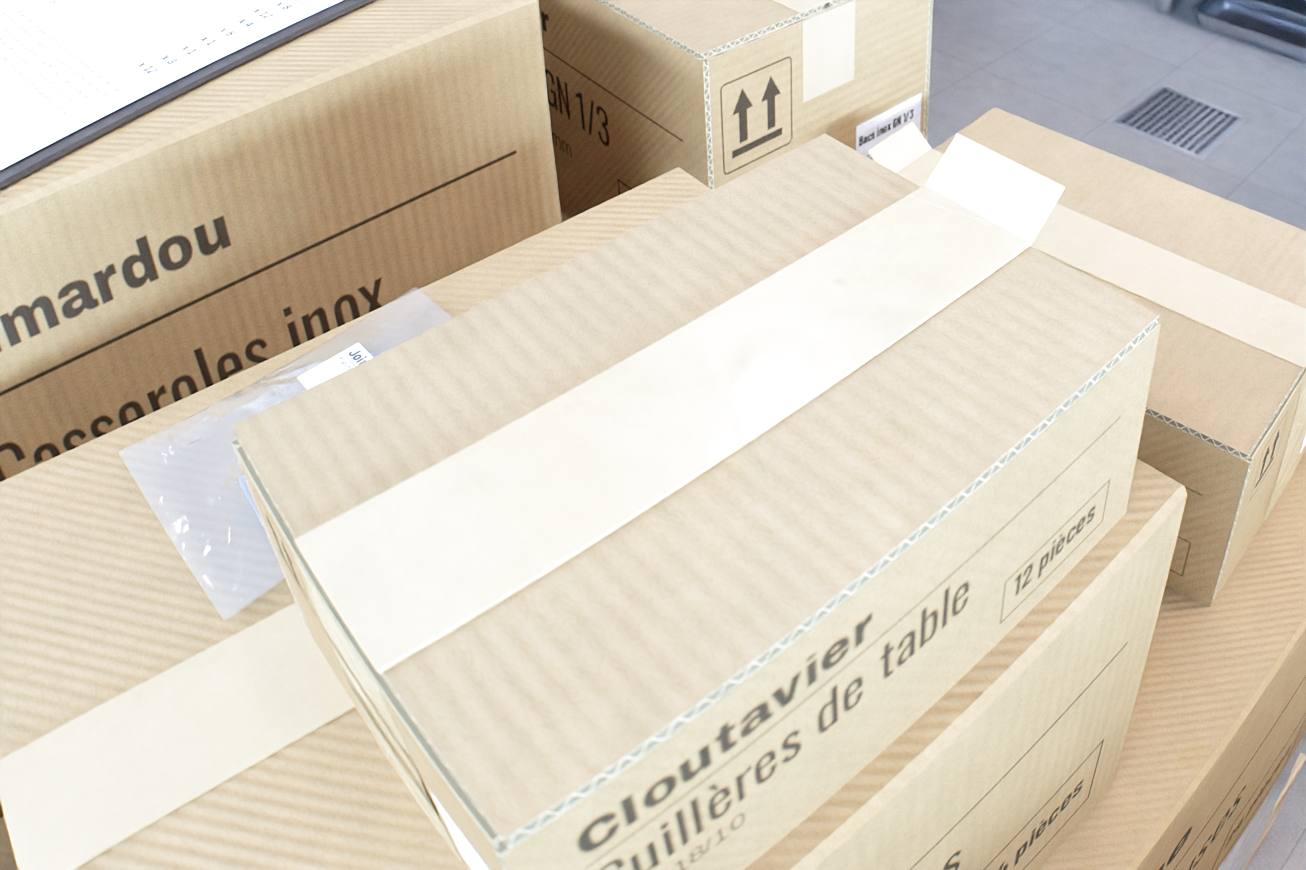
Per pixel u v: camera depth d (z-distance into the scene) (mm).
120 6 543
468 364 309
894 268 363
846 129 804
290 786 254
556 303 338
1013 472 302
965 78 2316
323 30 545
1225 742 498
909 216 390
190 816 237
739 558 258
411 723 208
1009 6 2637
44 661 266
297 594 282
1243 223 712
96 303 423
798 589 251
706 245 370
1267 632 558
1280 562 602
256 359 500
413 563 242
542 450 281
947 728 305
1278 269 670
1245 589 585
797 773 263
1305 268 671
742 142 727
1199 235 700
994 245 377
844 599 254
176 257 455
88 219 414
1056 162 770
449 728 205
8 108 437
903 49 829
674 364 316
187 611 299
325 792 255
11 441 392
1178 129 2179
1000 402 313
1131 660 417
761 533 266
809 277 357
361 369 301
